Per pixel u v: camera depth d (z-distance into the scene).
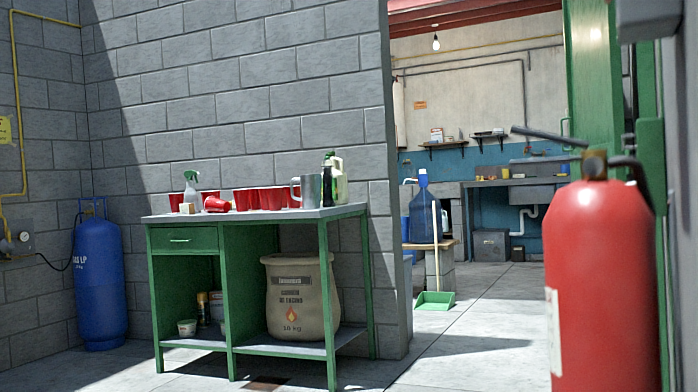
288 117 3.371
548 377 2.772
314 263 2.956
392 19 5.301
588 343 0.726
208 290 3.628
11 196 3.533
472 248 6.778
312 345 2.938
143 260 3.920
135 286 3.964
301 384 2.896
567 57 2.566
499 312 4.076
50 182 3.779
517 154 6.664
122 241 3.992
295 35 3.317
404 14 5.250
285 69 3.358
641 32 0.575
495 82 6.722
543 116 6.518
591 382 0.727
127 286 3.997
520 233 6.394
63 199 3.863
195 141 3.671
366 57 3.139
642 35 0.589
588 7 2.079
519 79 6.605
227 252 2.994
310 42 3.280
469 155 6.901
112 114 3.962
